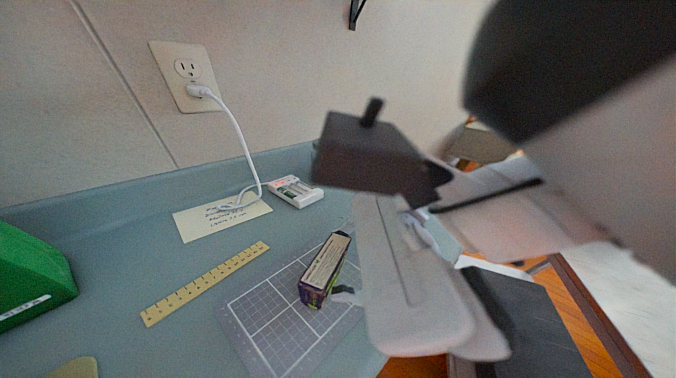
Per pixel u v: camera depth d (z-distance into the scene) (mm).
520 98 57
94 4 214
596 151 54
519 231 120
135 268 266
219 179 414
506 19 52
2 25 189
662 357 255
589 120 50
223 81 332
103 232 319
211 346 196
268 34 335
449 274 141
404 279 155
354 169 90
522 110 59
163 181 346
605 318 299
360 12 402
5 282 178
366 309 157
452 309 121
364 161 86
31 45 204
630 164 50
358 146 82
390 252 178
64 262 243
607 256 400
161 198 360
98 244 298
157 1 240
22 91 216
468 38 790
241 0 288
